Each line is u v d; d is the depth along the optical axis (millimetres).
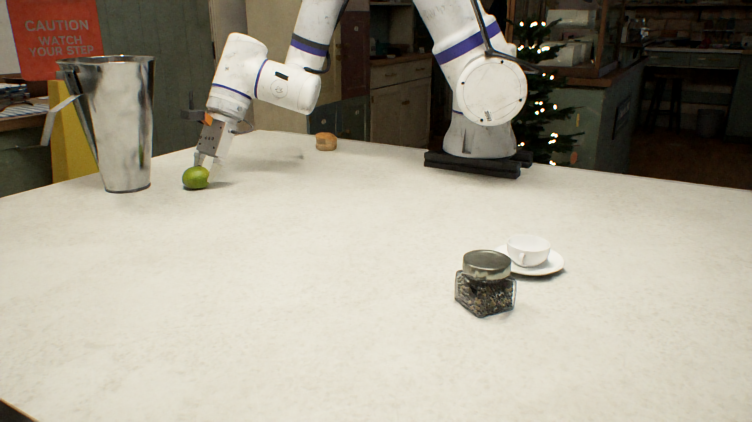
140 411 594
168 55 3126
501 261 778
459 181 1400
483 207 1213
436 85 6337
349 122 3886
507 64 1189
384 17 4895
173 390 627
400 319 771
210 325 758
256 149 1733
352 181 1402
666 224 1114
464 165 1479
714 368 664
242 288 859
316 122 3550
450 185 1368
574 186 1358
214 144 1319
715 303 812
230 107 1310
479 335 733
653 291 847
